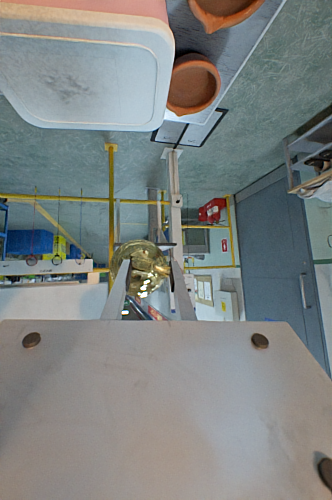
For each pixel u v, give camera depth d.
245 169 2.109
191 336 0.082
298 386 0.066
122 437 0.053
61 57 0.191
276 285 2.089
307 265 1.767
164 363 0.072
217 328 0.086
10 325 0.084
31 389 0.063
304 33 0.895
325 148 1.324
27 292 1.358
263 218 2.264
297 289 1.858
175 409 0.059
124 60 0.196
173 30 0.229
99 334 0.081
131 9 0.176
